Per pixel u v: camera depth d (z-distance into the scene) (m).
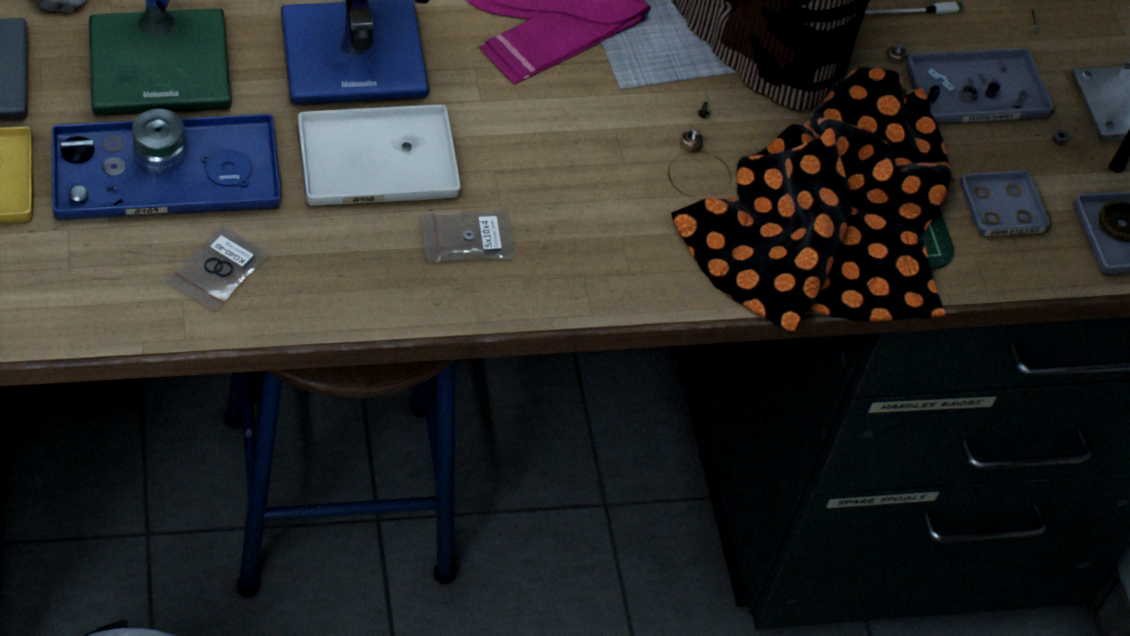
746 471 2.480
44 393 2.787
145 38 2.108
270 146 2.035
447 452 2.397
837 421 2.136
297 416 2.768
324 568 2.620
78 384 2.797
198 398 2.785
